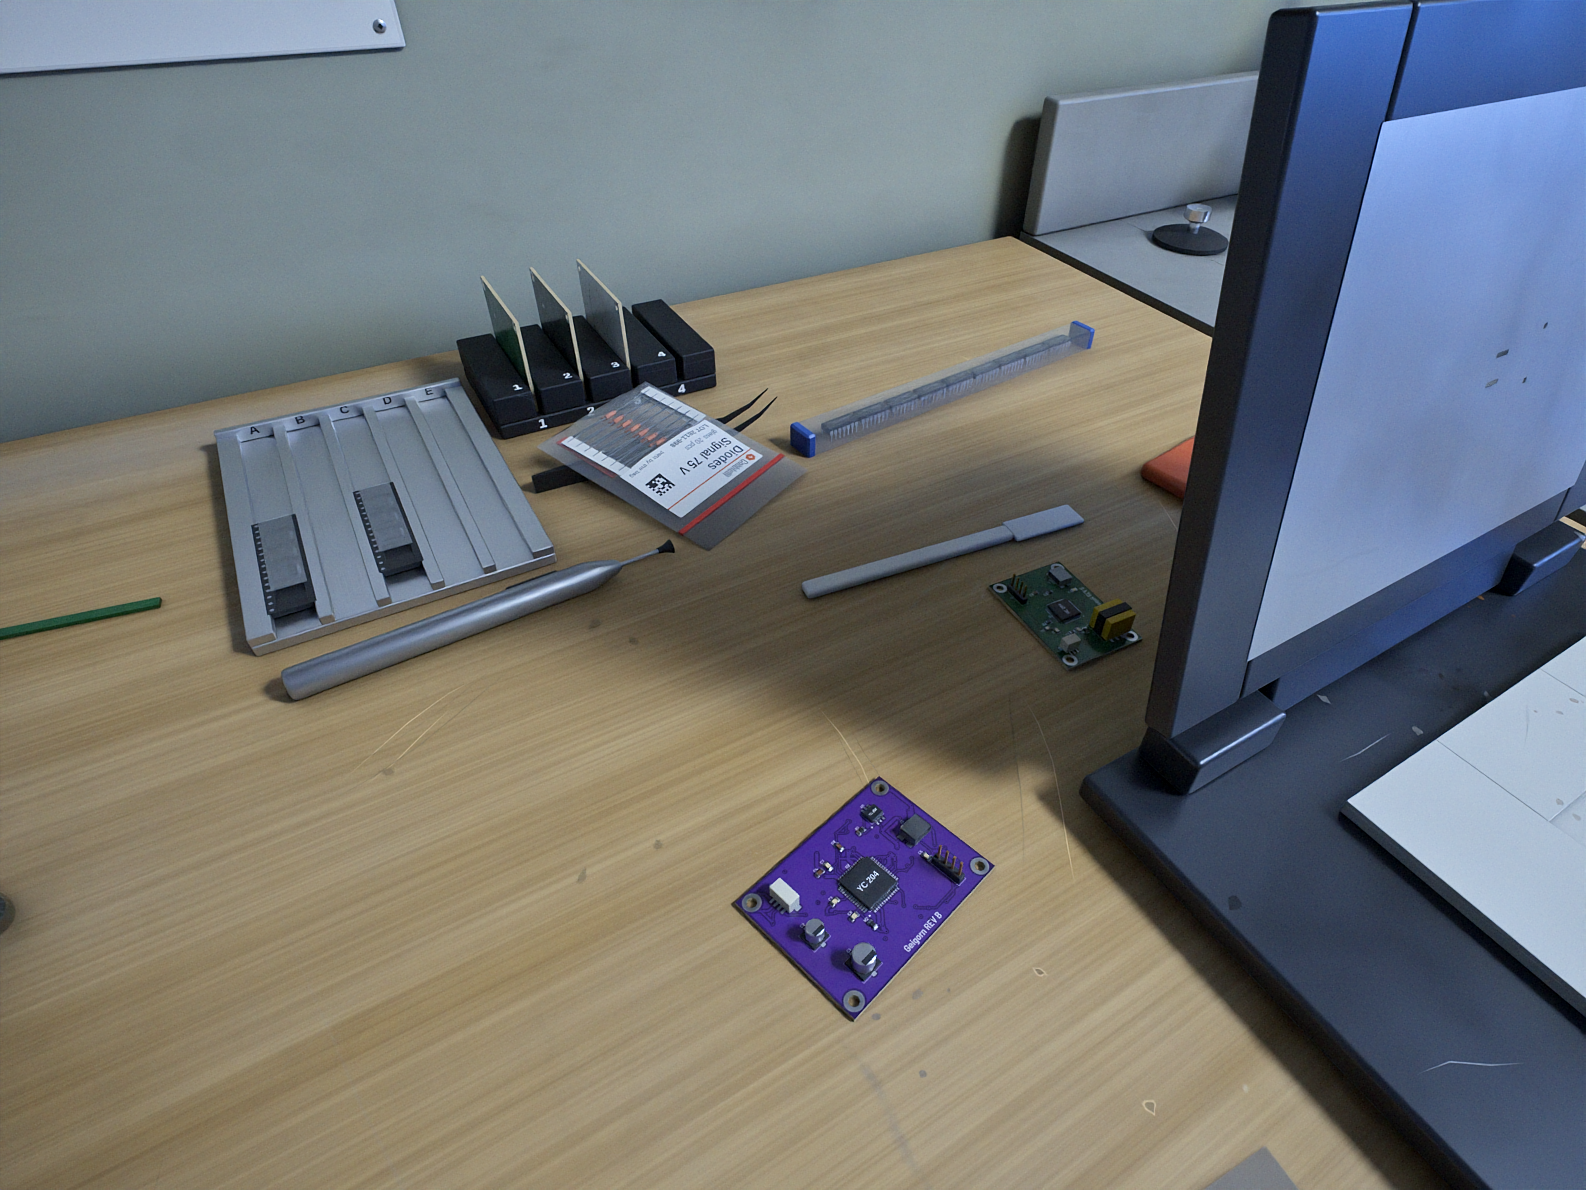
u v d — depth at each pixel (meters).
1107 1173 0.196
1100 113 0.602
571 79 0.448
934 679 0.307
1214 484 0.198
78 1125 0.196
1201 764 0.246
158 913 0.234
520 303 0.502
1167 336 0.521
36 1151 0.192
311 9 0.378
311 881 0.242
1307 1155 0.200
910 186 0.593
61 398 0.415
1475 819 0.247
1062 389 0.468
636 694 0.297
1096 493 0.396
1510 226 0.212
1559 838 0.243
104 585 0.329
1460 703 0.288
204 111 0.381
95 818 0.255
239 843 0.250
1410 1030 0.208
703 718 0.290
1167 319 0.539
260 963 0.225
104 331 0.408
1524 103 0.192
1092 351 0.503
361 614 0.315
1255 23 0.668
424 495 0.370
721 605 0.332
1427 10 0.162
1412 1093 0.198
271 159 0.403
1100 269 0.597
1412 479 0.246
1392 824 0.244
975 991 0.226
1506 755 0.264
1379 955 0.222
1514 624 0.318
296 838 0.252
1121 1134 0.202
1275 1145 0.201
